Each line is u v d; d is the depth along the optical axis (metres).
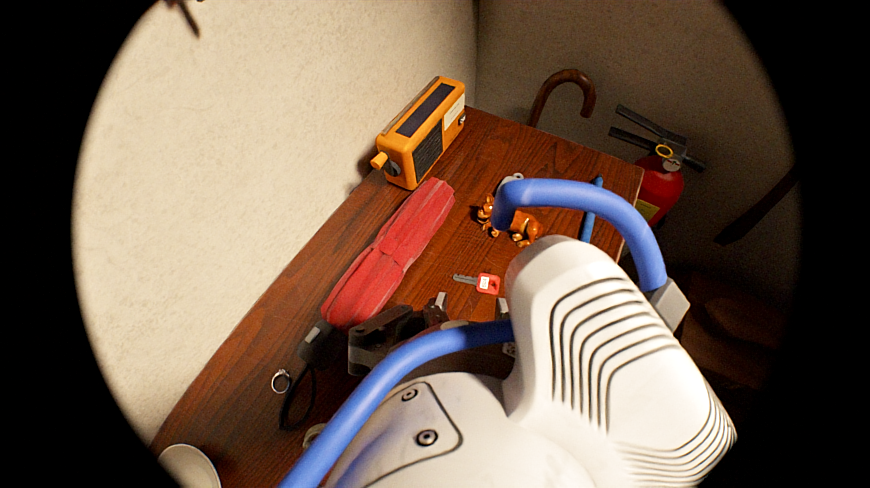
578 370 0.070
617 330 0.065
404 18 0.400
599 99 0.579
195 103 0.228
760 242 0.596
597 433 0.069
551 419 0.069
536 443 0.065
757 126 0.443
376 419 0.080
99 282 0.207
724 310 0.532
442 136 0.429
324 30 0.304
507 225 0.098
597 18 0.471
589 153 0.451
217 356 0.324
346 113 0.389
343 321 0.293
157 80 0.195
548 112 0.663
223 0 0.208
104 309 0.216
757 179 0.508
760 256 0.620
